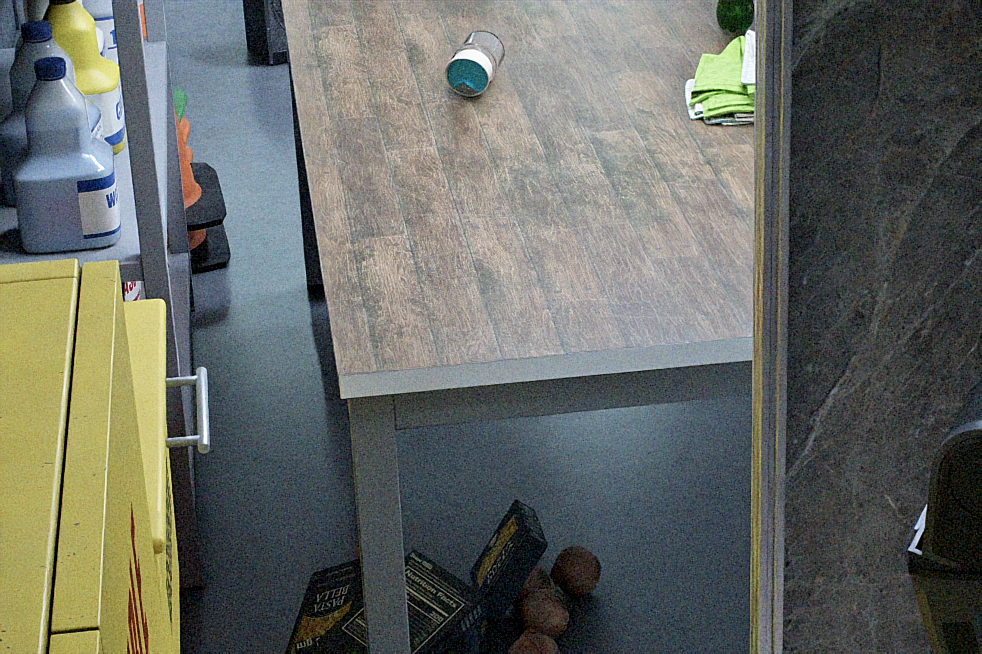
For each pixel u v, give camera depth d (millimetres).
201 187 4689
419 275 2727
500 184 2993
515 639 3276
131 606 1527
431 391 2519
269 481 3745
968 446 1159
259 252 4649
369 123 3235
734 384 2565
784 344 1597
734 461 3742
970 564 1187
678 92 3304
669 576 3418
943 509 1180
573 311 2612
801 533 1688
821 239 1588
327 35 3631
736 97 3177
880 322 1621
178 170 4279
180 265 4295
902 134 1562
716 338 2530
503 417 2544
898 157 1569
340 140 3175
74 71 3564
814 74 1535
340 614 3129
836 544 1696
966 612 1221
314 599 3203
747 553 3470
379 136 3184
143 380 2366
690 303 2619
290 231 4746
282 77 5690
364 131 3205
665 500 3632
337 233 2860
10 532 1358
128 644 1465
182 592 3433
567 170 3030
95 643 1248
